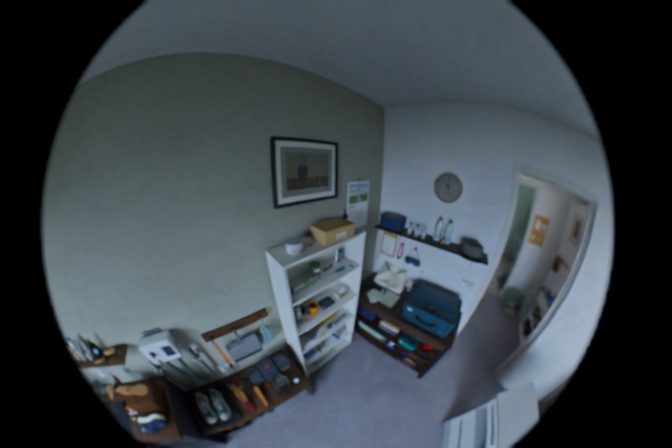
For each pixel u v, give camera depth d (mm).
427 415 694
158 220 496
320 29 392
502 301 1705
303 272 1173
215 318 779
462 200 1081
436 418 623
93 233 224
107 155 228
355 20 325
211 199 663
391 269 1761
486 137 784
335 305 1265
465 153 962
